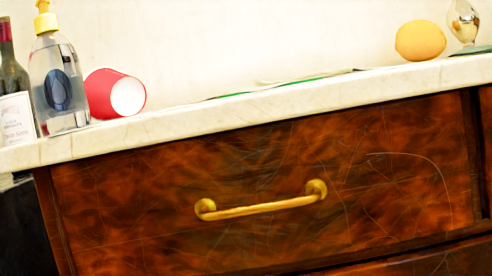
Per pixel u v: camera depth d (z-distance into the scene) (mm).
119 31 947
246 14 922
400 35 775
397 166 463
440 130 454
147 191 488
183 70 947
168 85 954
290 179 474
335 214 475
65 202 498
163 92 956
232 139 473
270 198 478
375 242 475
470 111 468
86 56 960
